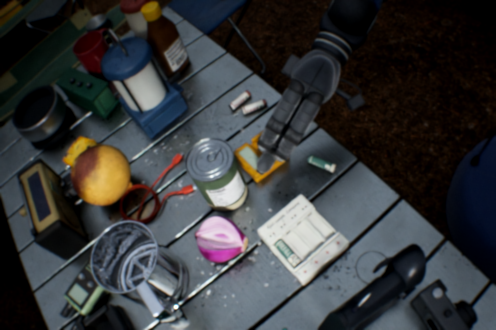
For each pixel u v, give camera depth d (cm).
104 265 53.5
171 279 54.0
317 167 66.4
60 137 81.4
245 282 58.5
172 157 73.1
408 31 176.5
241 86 79.1
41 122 75.3
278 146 58.4
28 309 137.8
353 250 58.0
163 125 76.6
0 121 104.8
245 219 64.0
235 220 64.2
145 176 72.1
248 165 66.0
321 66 52.4
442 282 47.6
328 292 55.4
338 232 57.4
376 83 163.2
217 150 58.2
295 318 54.4
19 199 75.5
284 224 59.5
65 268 65.1
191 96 80.3
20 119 78.8
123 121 80.5
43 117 75.2
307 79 52.6
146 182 71.3
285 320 54.5
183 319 50.5
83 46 86.3
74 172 62.7
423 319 49.6
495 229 104.1
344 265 57.1
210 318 56.5
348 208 61.6
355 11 53.8
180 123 77.1
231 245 57.0
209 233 59.0
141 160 74.2
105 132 80.0
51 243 60.1
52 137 80.3
